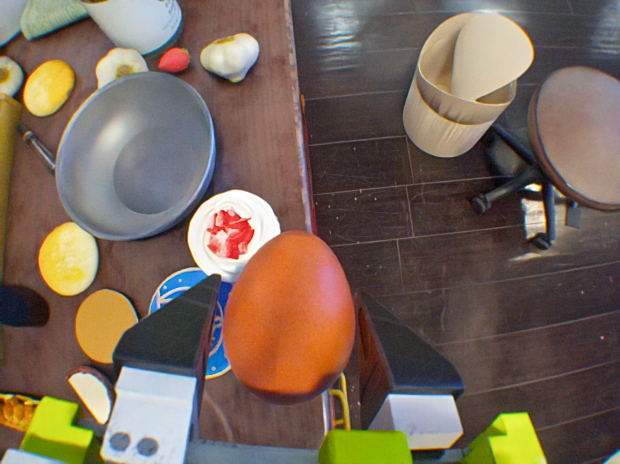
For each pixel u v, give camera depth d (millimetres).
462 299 1088
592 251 1081
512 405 1021
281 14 356
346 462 94
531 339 1051
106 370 307
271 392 158
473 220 1125
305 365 152
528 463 103
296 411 293
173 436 100
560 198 1117
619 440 965
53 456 93
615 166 716
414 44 1239
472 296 1087
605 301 1050
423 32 1246
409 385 119
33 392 307
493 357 1051
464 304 1085
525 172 1139
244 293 162
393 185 1159
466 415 1027
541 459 104
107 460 93
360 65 1236
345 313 164
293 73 344
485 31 825
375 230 1139
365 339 155
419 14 1260
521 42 775
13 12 356
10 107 343
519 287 1081
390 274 1114
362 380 148
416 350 137
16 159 350
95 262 316
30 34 359
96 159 327
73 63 365
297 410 293
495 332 1064
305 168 330
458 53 904
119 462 93
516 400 1023
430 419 114
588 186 722
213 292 152
